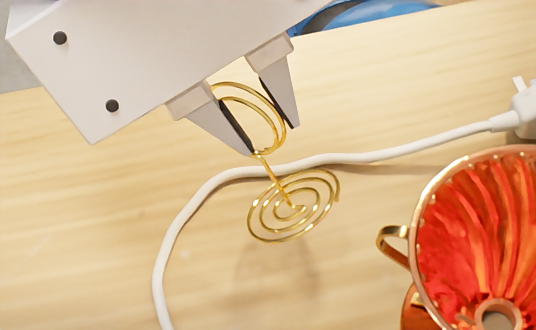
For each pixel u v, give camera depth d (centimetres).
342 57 59.7
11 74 178.1
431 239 42.4
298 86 58.5
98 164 55.9
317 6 40.9
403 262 45.0
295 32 114.0
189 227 52.4
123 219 53.2
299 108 57.3
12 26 41.0
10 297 50.3
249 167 54.1
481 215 44.5
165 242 51.3
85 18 40.4
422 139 54.9
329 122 56.4
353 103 57.2
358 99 57.4
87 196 54.4
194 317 48.6
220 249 51.3
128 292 50.0
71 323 49.0
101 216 53.4
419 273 39.8
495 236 45.1
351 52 59.9
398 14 85.7
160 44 41.1
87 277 50.8
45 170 55.9
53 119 58.4
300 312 48.2
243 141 44.9
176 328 48.3
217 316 48.6
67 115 42.1
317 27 110.3
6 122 58.6
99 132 42.5
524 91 52.7
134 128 57.5
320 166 54.4
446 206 43.1
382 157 53.2
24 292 50.5
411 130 55.4
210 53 41.4
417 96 57.1
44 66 41.1
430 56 59.1
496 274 45.9
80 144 57.0
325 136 55.8
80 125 42.3
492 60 58.4
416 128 55.5
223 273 50.3
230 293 49.4
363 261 49.9
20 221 53.6
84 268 51.2
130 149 56.4
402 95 57.2
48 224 53.3
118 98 41.9
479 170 43.7
